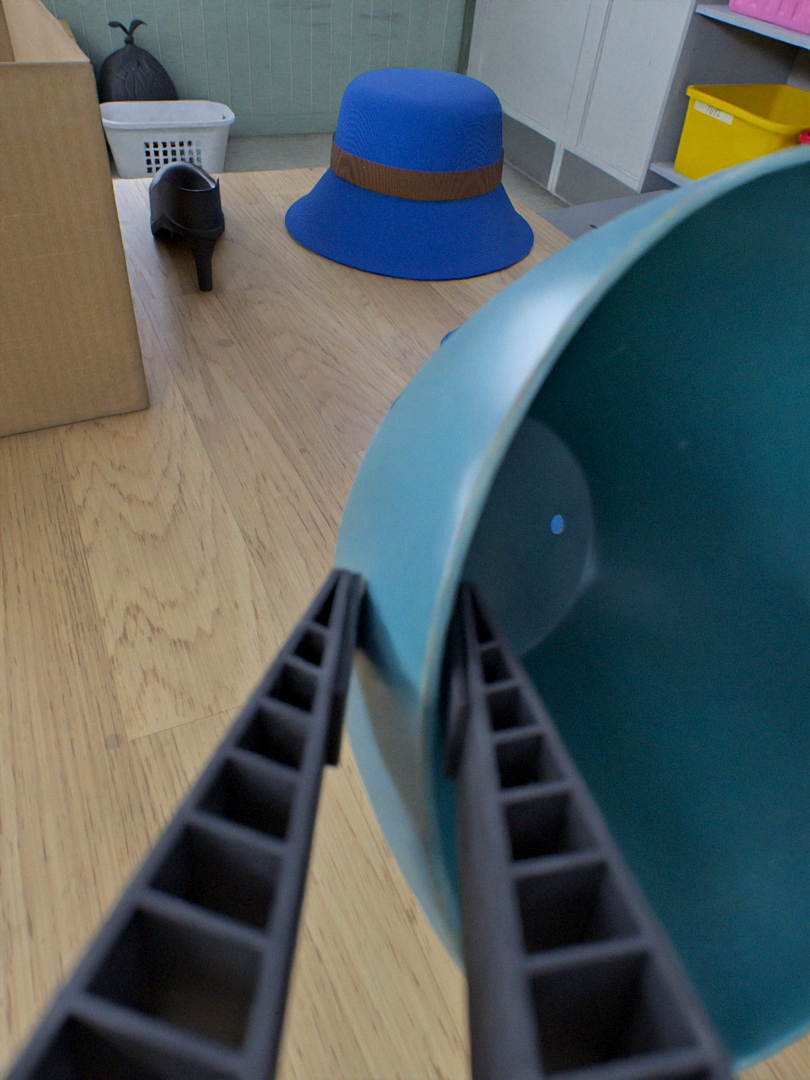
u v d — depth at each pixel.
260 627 0.418
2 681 0.379
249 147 3.583
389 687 0.114
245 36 3.425
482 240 0.775
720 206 0.150
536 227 0.880
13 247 0.444
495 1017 0.065
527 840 0.086
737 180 0.114
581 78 3.120
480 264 0.773
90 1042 0.058
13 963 0.290
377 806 0.131
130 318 0.505
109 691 0.381
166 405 0.561
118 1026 0.056
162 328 0.641
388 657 0.114
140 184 0.869
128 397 0.541
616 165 3.062
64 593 0.424
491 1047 0.065
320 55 3.606
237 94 3.566
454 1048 0.283
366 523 0.135
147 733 0.365
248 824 0.086
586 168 3.215
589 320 0.206
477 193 0.764
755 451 0.233
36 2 0.506
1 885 0.310
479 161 0.747
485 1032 0.069
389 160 0.728
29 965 0.290
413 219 0.747
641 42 2.812
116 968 0.064
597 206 1.203
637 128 2.926
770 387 0.217
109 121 2.936
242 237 0.788
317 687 0.099
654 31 2.746
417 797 0.108
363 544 0.133
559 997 0.067
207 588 0.436
